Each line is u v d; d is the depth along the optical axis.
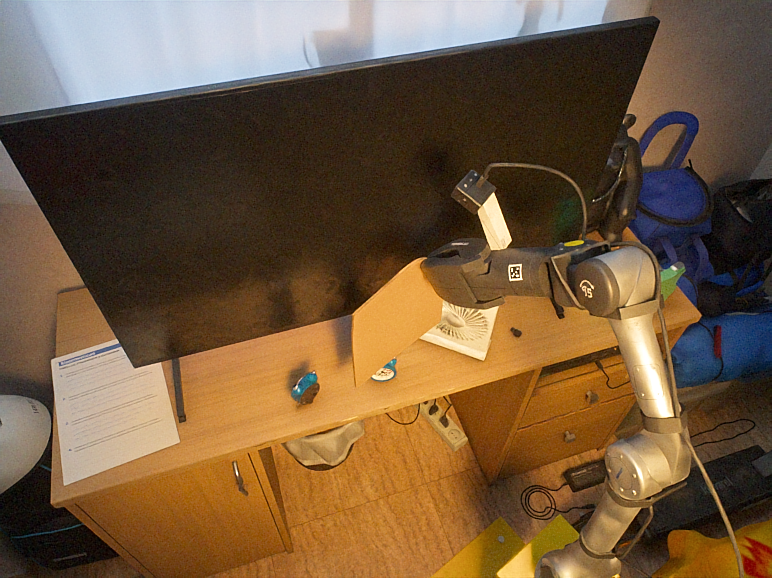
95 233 0.892
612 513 0.765
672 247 1.590
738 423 1.993
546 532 1.082
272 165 0.903
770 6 1.453
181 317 1.091
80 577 1.649
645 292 0.627
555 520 1.096
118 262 0.948
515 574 1.035
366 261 1.141
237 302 1.110
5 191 1.090
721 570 1.230
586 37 0.914
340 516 1.770
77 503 1.101
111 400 1.180
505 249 0.791
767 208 1.670
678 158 1.656
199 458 1.107
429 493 1.820
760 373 1.788
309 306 1.187
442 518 1.772
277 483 1.710
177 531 1.338
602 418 1.696
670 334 1.438
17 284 1.349
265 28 1.002
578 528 1.566
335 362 1.249
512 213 1.174
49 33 0.908
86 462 1.096
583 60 0.945
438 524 1.760
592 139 1.089
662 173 1.642
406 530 1.747
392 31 1.126
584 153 1.111
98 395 1.186
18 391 1.618
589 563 0.881
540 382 1.443
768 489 1.704
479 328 1.184
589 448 1.871
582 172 1.150
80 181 0.820
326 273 1.129
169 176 0.860
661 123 1.610
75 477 1.078
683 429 0.621
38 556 1.486
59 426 1.142
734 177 1.961
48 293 1.398
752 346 1.669
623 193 1.407
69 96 1.015
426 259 0.885
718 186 1.970
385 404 1.187
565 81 0.966
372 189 1.006
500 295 0.807
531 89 0.955
